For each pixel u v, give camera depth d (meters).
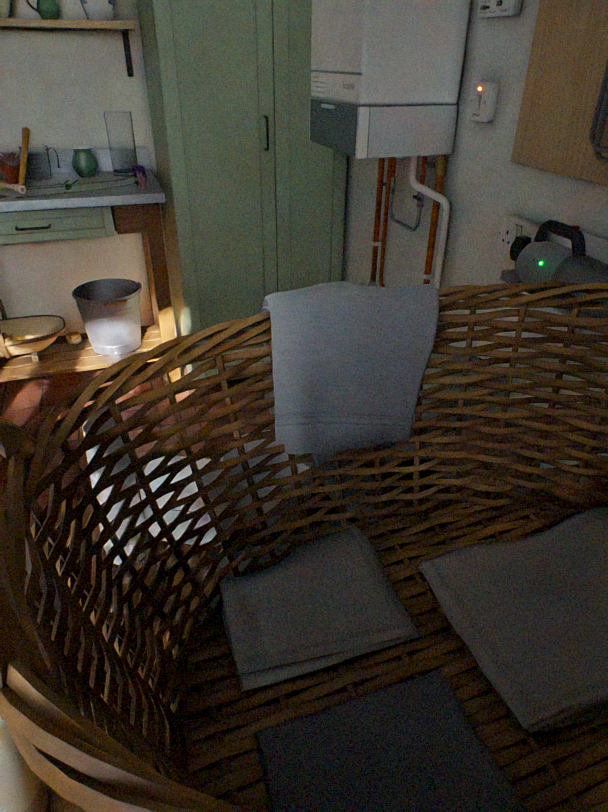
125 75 2.399
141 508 0.389
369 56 1.446
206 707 0.392
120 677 0.318
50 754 0.165
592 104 1.147
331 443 0.462
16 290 2.686
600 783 0.362
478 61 1.483
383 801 0.328
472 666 0.420
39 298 2.736
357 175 2.292
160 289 2.366
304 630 0.436
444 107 1.572
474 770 0.350
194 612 0.434
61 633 0.263
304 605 0.449
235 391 0.437
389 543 0.523
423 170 1.744
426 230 1.859
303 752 0.358
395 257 2.094
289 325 0.433
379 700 0.389
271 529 0.487
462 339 0.517
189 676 0.411
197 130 2.089
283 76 2.084
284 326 0.433
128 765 0.163
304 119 2.187
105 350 2.581
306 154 2.254
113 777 0.159
